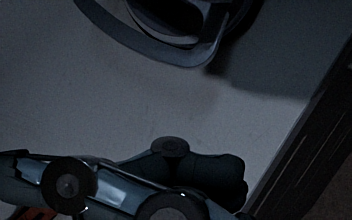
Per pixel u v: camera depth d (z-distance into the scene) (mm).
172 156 246
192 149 485
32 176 200
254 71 446
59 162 195
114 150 517
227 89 459
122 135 509
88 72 505
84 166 194
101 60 497
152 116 492
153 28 443
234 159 249
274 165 478
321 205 1223
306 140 612
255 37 439
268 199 650
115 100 502
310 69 429
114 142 514
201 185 250
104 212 194
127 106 499
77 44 502
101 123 514
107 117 510
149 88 486
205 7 410
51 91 526
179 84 474
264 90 447
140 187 198
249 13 428
